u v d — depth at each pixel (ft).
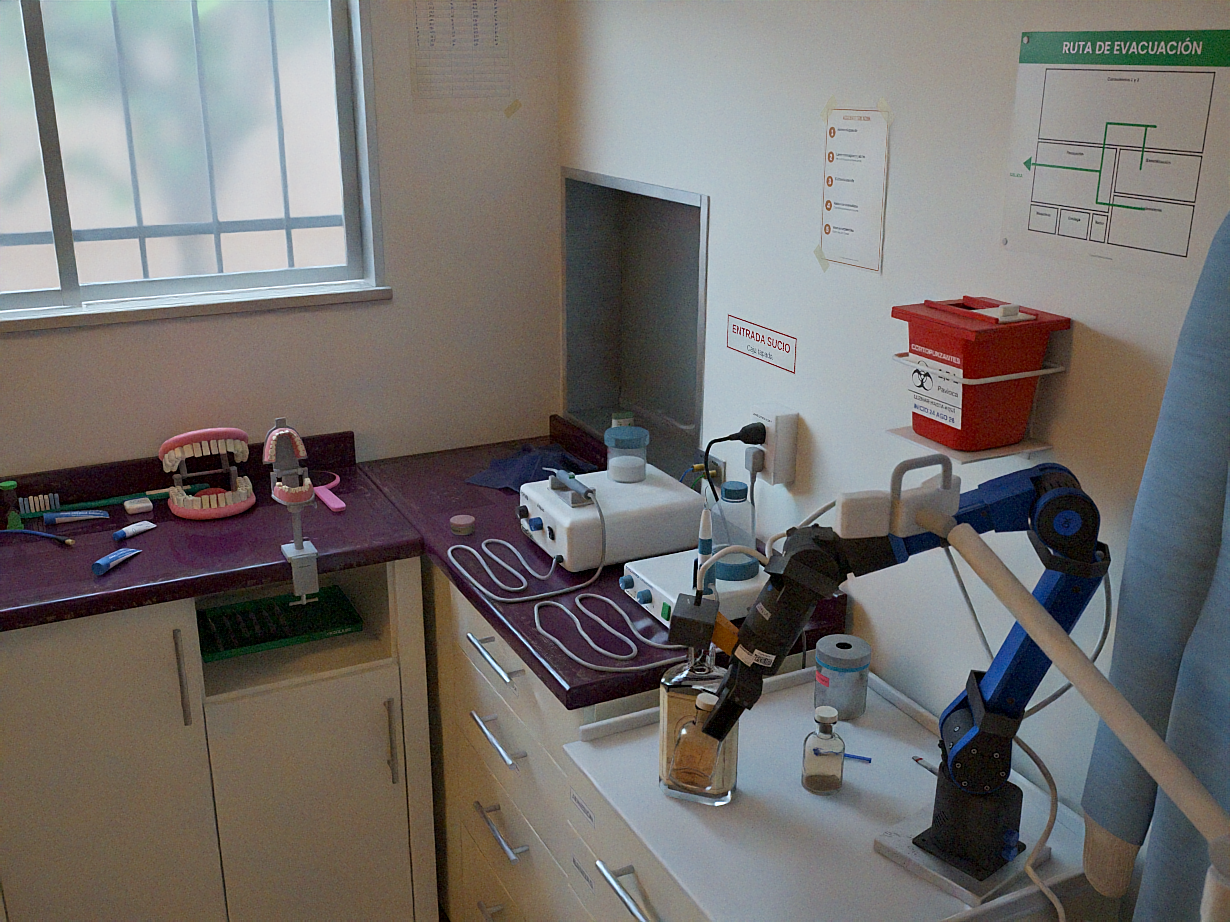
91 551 6.731
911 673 5.617
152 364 7.463
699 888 4.300
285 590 8.102
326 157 7.837
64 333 7.189
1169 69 3.943
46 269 7.225
